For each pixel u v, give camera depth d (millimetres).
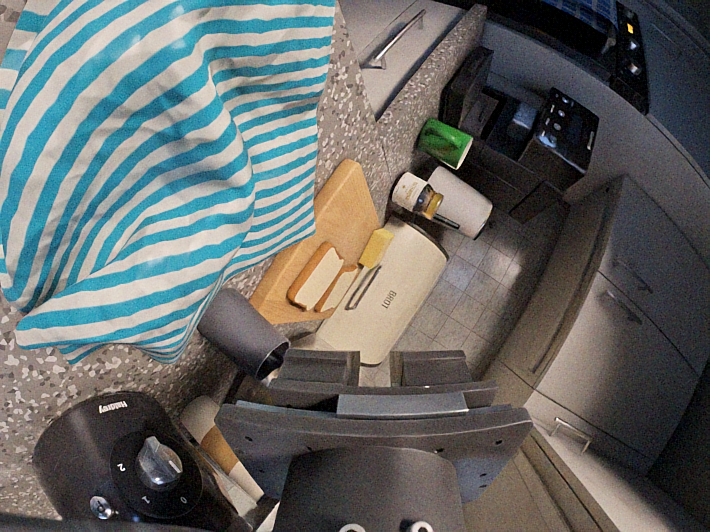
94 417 103
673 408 344
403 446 64
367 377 511
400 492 50
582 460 300
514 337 791
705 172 224
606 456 400
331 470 58
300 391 79
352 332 636
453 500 52
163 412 176
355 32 440
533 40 372
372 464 58
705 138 216
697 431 257
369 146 334
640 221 459
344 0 466
